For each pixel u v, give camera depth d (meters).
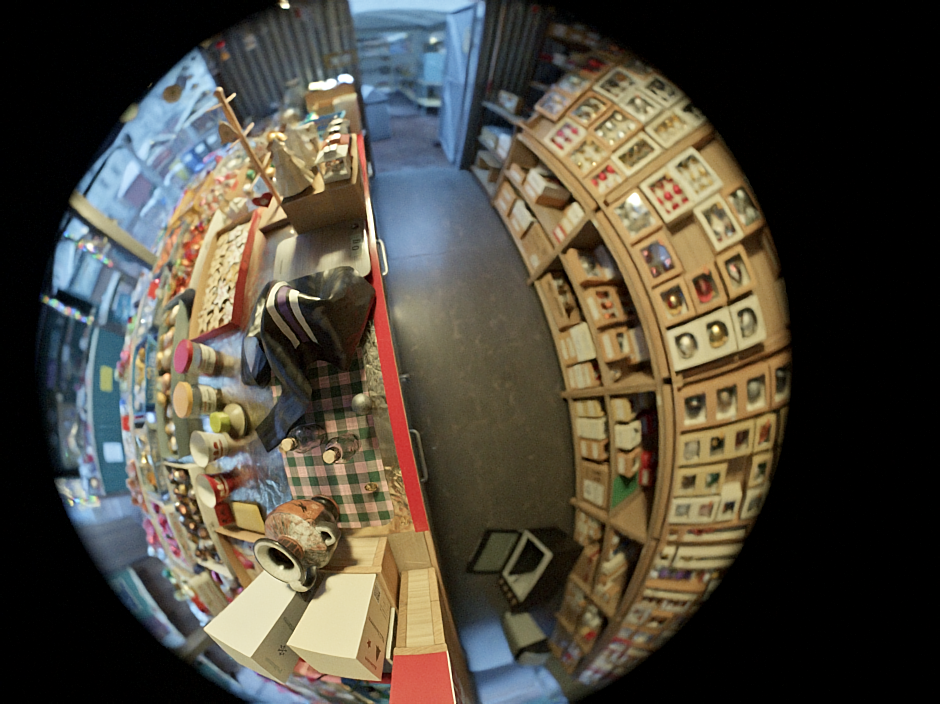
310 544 0.183
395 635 0.132
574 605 0.646
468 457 1.214
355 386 0.352
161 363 0.313
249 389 0.351
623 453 0.741
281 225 0.429
